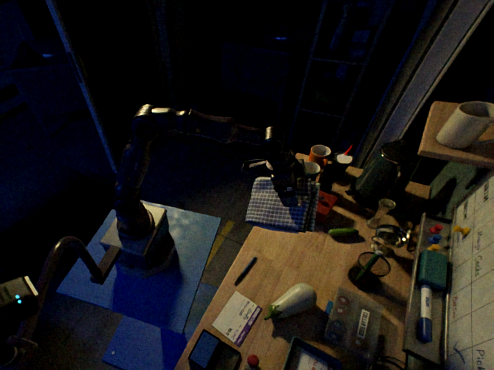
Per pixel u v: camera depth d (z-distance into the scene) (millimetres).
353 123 2644
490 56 1345
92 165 2845
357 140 2290
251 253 1057
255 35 2952
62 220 2402
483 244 679
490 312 573
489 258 639
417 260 779
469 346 590
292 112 3177
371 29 2217
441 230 846
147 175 2689
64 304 1921
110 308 1013
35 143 3154
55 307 1914
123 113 2459
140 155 746
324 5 1948
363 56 2090
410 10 4538
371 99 2862
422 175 1412
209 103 3333
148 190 2557
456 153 840
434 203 1103
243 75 2834
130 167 773
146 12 2290
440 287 722
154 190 2551
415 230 1076
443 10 1169
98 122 2283
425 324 675
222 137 658
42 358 1723
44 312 1899
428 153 859
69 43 1869
